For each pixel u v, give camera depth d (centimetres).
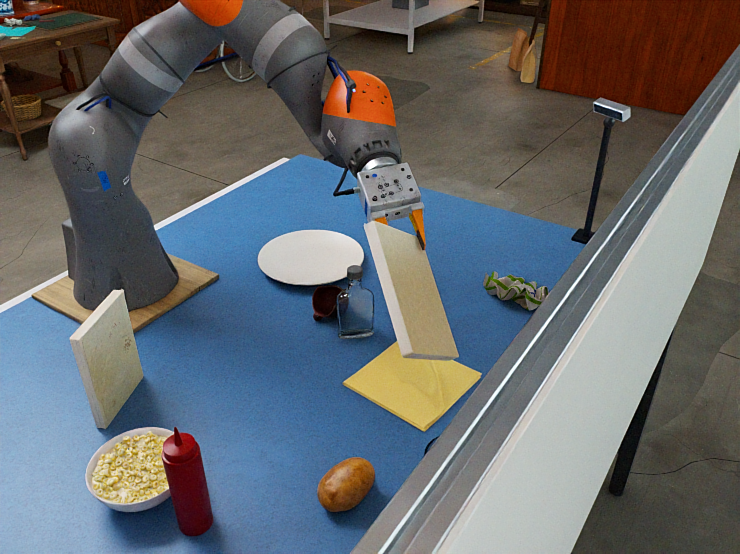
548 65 555.7
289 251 175.6
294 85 123.3
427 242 181.2
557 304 57.1
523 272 168.6
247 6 119.9
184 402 129.9
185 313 154.3
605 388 76.0
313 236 180.8
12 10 467.6
